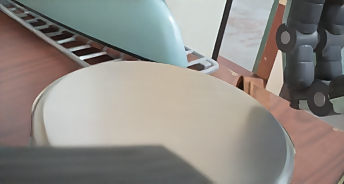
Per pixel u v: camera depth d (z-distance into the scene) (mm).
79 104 225
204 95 261
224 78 453
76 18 432
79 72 255
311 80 284
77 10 430
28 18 494
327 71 296
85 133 203
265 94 340
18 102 339
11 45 425
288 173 208
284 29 286
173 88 261
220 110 248
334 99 267
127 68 272
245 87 357
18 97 345
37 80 375
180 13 949
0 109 325
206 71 433
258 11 3432
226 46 2600
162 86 260
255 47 2686
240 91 275
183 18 966
